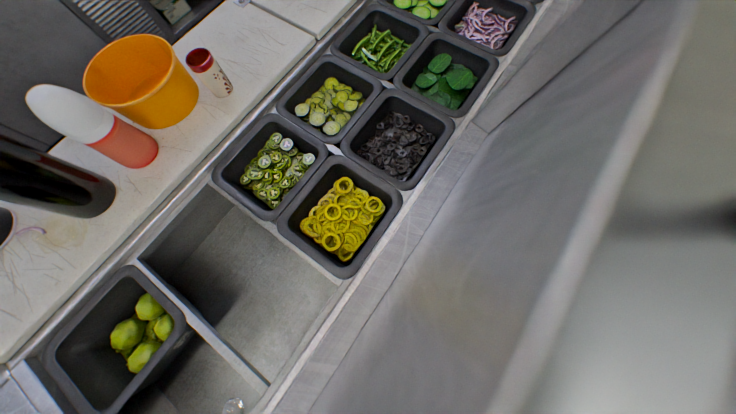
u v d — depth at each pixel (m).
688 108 0.068
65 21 1.227
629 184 0.062
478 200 0.270
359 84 0.558
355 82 0.561
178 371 0.494
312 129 0.500
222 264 0.556
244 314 0.521
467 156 0.437
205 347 0.505
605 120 0.155
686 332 0.055
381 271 0.382
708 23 0.076
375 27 0.617
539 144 0.221
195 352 0.504
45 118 0.330
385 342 0.247
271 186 0.501
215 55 0.536
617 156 0.065
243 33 0.553
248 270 0.549
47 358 0.393
